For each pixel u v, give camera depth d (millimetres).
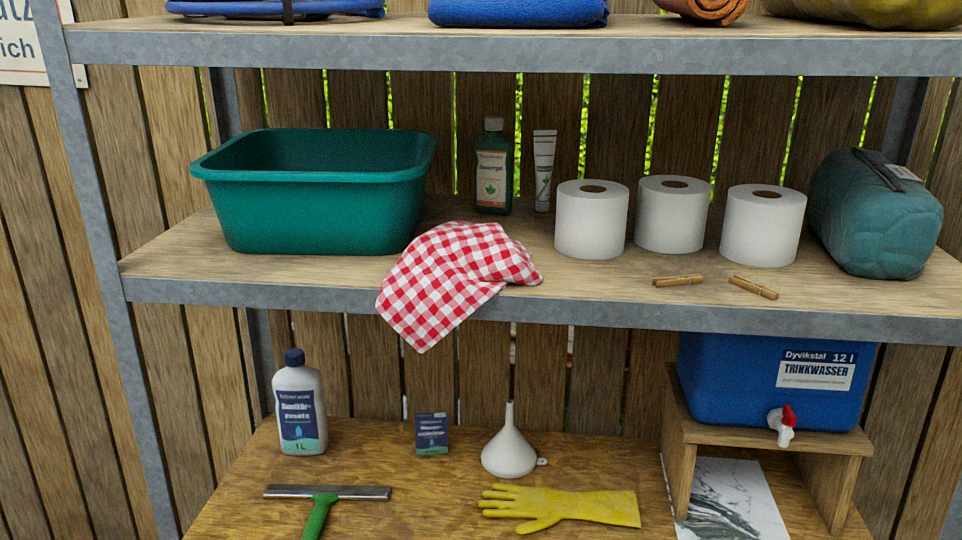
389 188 996
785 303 904
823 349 1140
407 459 1464
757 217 991
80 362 1693
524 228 1172
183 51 853
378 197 1001
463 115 1343
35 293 1627
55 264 1588
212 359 1644
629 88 1289
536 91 1310
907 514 1592
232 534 1270
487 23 852
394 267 963
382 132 1249
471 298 920
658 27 880
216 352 1634
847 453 1187
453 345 1554
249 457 1471
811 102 1262
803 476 1408
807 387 1171
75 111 898
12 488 1890
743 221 1007
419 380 1601
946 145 1265
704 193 1037
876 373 1471
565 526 1287
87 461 1820
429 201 1313
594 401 1570
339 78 1343
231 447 1745
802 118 1275
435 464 1449
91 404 1742
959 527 995
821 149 1293
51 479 1860
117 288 999
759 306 900
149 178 1476
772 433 1212
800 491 1377
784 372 1164
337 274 991
